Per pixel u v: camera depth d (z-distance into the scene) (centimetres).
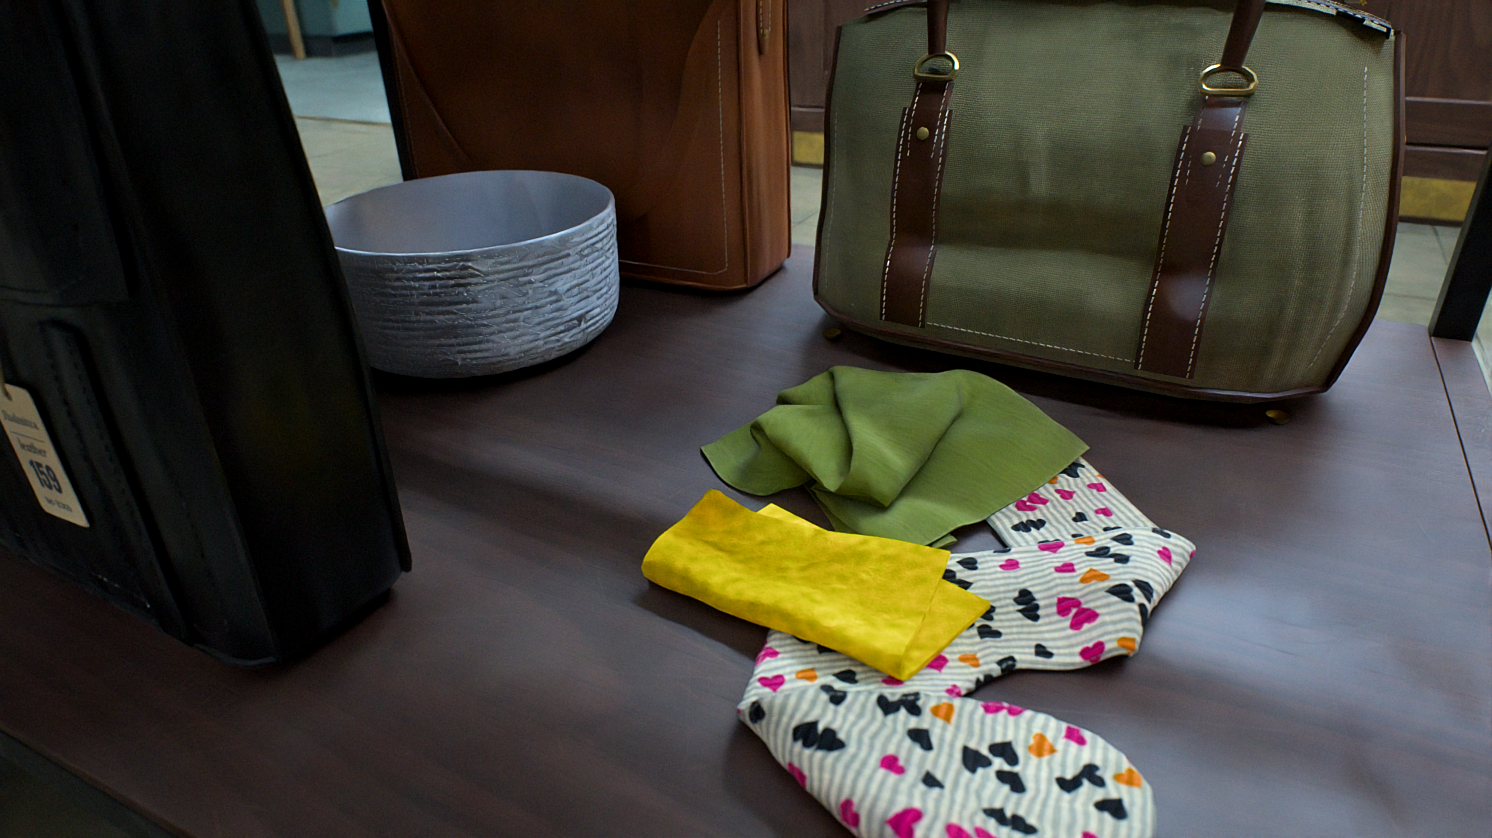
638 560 41.7
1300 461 47.4
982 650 35.2
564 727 33.1
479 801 30.4
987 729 31.4
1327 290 45.9
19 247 28.3
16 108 25.8
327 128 264.0
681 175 66.8
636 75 65.4
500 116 72.3
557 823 29.6
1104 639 34.5
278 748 32.7
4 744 35.2
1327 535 41.9
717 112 64.0
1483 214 56.6
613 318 67.2
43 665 36.7
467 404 55.7
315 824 29.8
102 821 59.0
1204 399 51.0
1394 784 30.0
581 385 57.6
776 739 30.6
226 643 34.5
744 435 50.3
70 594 40.7
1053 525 42.3
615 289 62.5
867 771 28.8
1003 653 34.9
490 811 30.1
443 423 53.7
